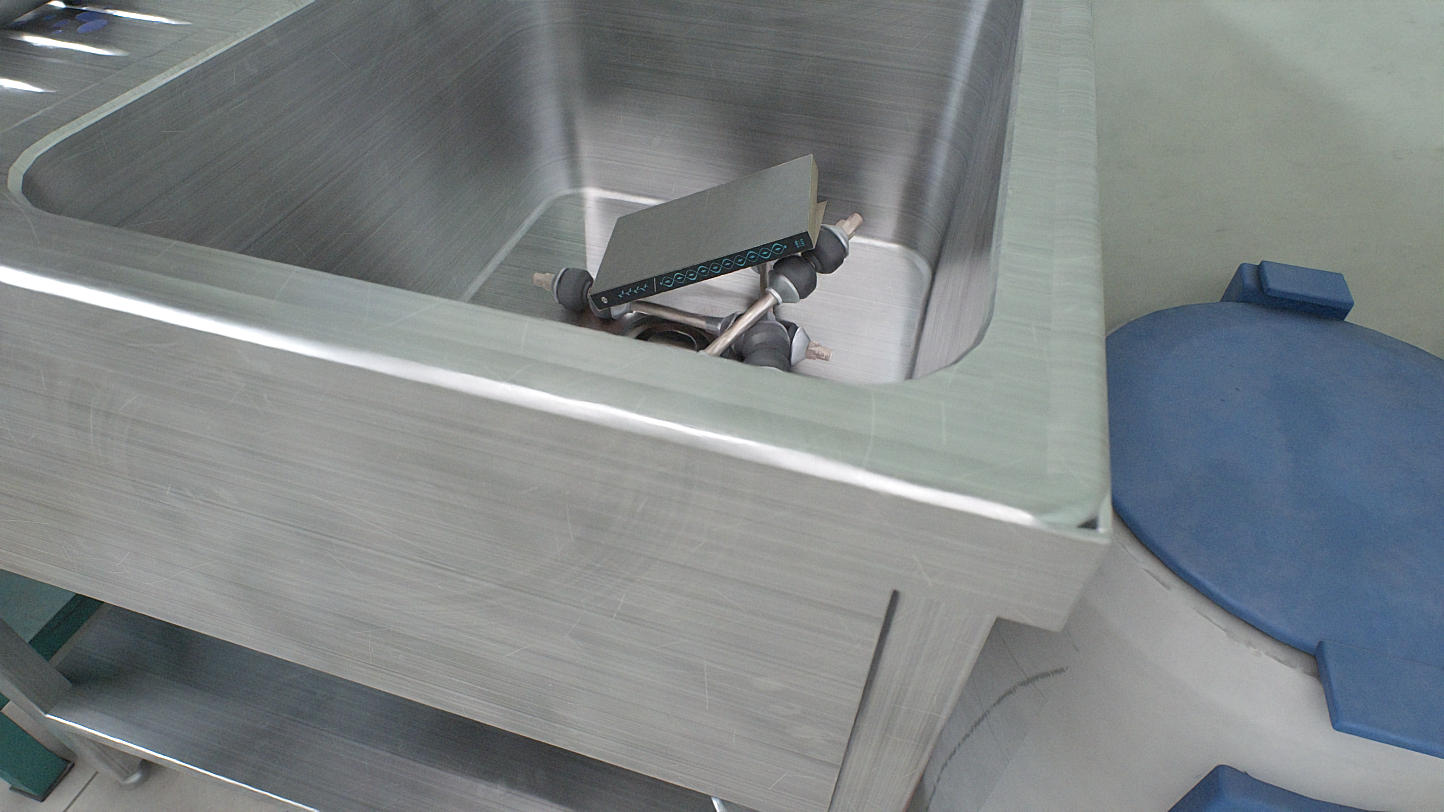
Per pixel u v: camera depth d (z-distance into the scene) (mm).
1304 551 485
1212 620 479
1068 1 500
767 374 263
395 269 603
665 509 269
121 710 859
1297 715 466
